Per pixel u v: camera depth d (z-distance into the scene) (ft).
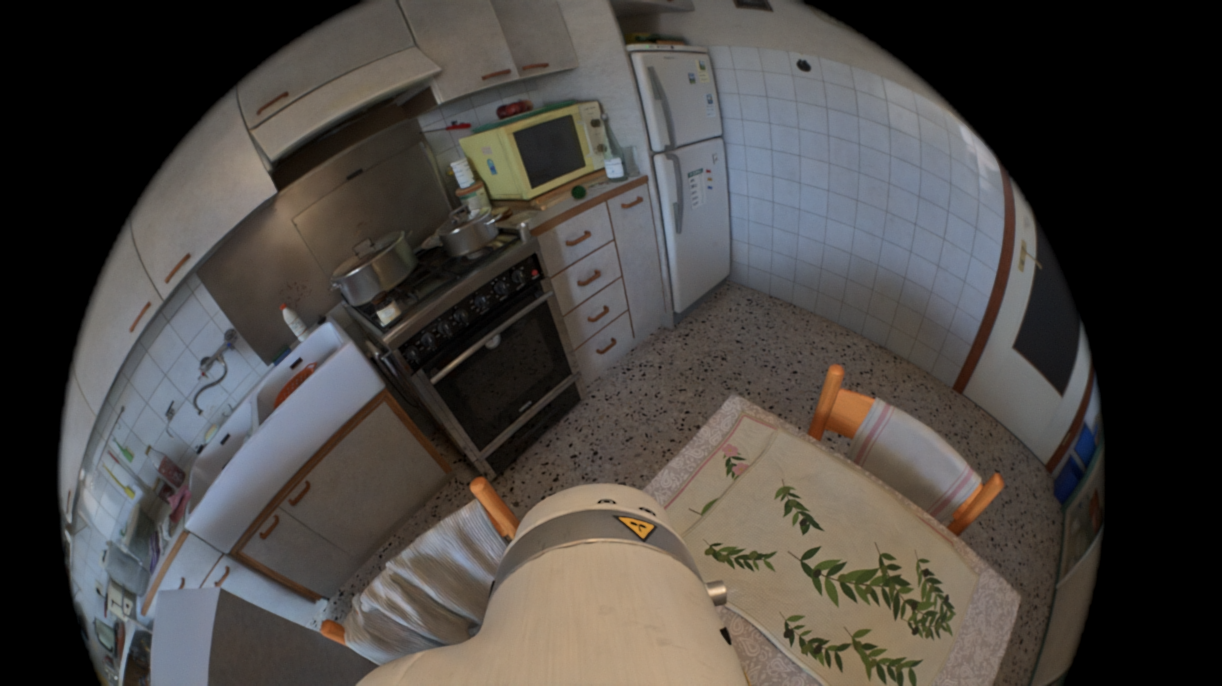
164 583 2.703
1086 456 1.797
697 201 4.959
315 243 3.471
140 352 2.283
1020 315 2.513
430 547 2.026
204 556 3.135
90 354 1.074
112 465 2.345
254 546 3.673
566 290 4.664
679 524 1.902
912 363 4.996
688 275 5.844
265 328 3.668
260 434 3.166
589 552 0.345
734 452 2.039
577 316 5.043
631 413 5.719
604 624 0.258
